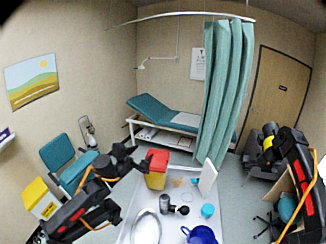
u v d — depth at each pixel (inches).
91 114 60.62
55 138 40.53
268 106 65.23
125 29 56.03
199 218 20.59
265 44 44.55
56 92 36.14
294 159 7.29
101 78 58.50
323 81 28.06
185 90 82.41
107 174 13.34
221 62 35.39
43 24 13.29
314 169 4.99
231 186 68.44
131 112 97.56
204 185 23.49
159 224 18.12
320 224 2.90
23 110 23.18
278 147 9.61
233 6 36.72
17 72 14.61
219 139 53.64
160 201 18.07
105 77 60.97
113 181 14.67
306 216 4.44
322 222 2.83
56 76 32.69
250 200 59.33
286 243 4.82
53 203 32.96
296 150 7.15
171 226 19.25
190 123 73.34
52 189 42.09
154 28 61.47
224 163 85.27
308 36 23.51
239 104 41.35
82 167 38.10
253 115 73.11
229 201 59.99
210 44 37.45
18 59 12.48
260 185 67.74
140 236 17.17
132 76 83.88
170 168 31.16
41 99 30.08
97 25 37.60
